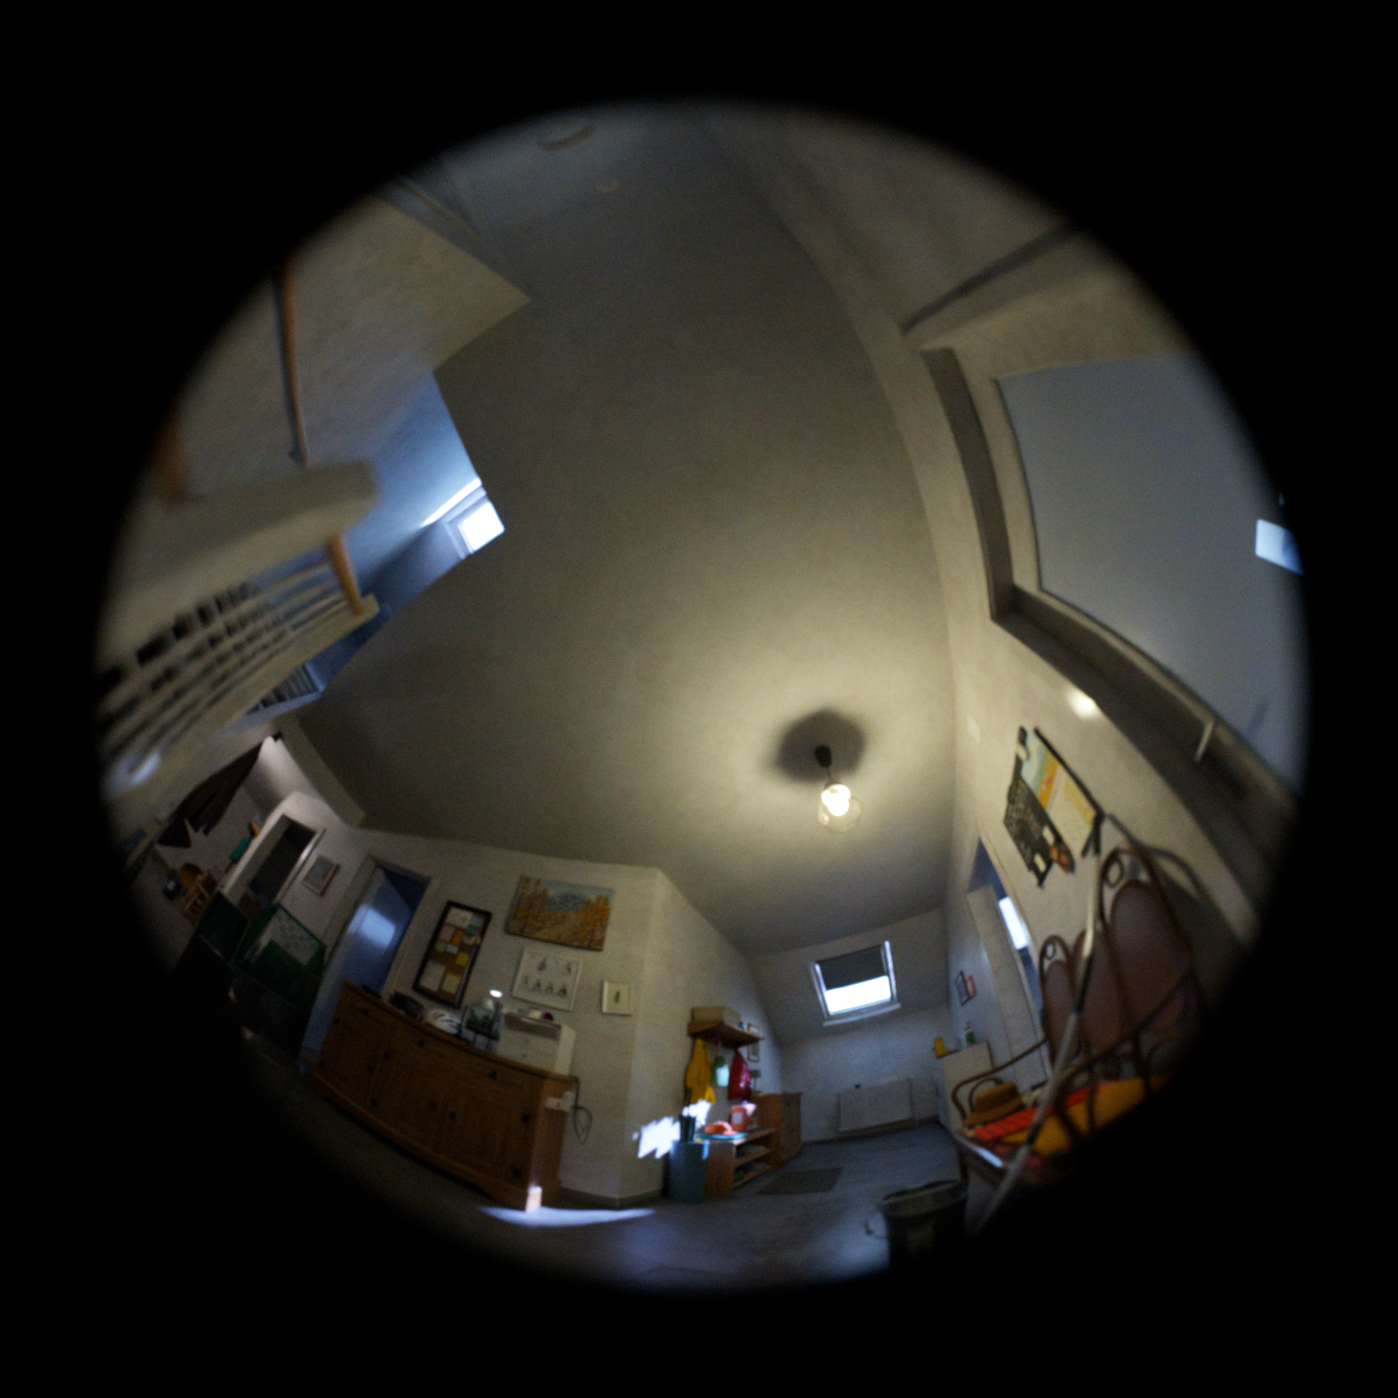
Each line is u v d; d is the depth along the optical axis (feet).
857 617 5.434
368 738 7.194
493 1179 1.358
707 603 5.446
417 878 7.770
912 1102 6.585
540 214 1.907
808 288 2.922
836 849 8.129
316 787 7.616
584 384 3.847
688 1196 2.290
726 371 3.763
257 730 2.555
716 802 7.407
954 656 5.522
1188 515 0.754
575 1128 3.065
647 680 6.108
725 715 6.383
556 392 3.884
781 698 6.182
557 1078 3.530
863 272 2.075
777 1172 3.753
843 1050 9.949
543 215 1.933
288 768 8.337
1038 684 3.203
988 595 3.706
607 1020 5.323
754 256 2.659
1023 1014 3.877
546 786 7.429
